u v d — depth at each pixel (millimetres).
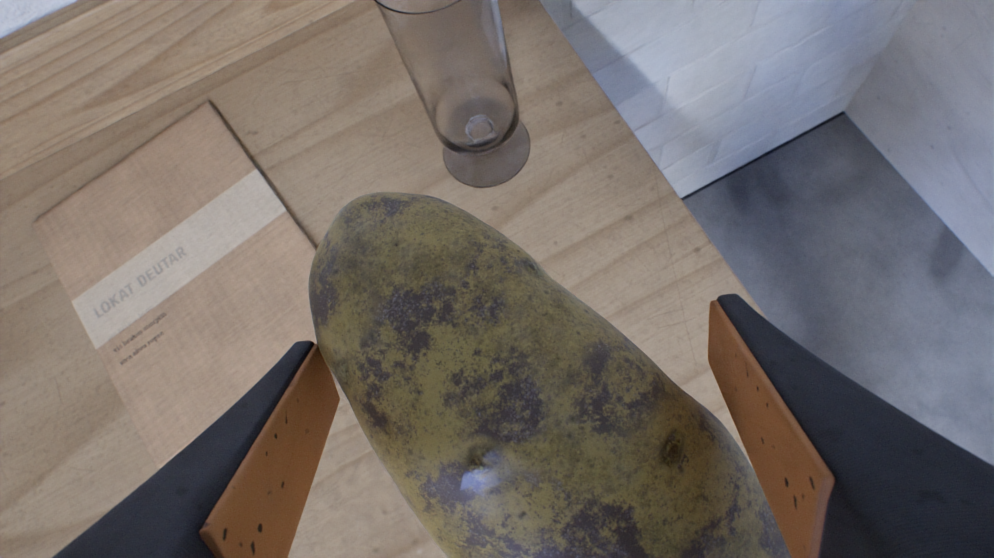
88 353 441
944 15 1034
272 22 495
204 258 448
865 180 1316
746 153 1308
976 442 1126
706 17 811
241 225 453
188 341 428
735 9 828
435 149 456
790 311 1248
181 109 503
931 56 1096
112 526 68
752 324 88
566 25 699
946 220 1256
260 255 442
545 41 474
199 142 483
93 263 460
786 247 1293
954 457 60
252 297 432
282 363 96
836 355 1208
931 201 1267
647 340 387
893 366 1187
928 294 1222
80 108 481
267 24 494
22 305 462
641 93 897
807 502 66
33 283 467
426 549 366
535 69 467
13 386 441
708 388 373
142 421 413
